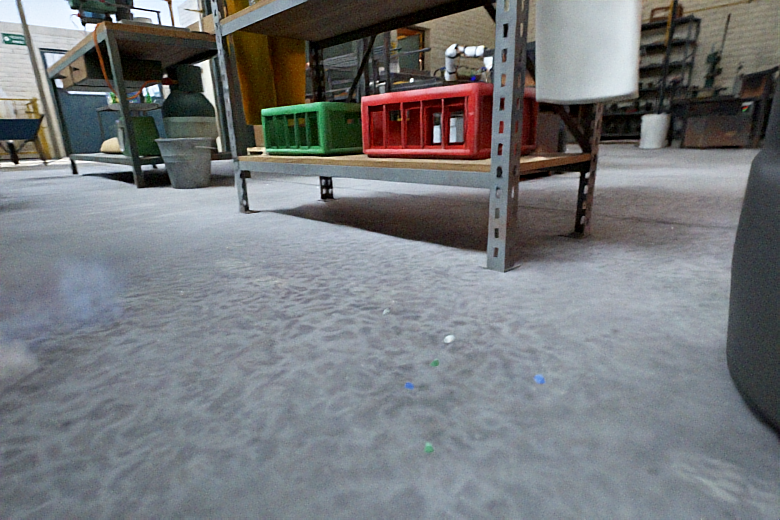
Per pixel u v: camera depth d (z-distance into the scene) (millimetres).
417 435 386
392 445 374
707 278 752
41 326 643
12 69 8300
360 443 378
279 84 1644
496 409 418
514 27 698
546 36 760
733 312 415
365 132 1106
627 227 1150
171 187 2497
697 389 439
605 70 754
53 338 602
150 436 396
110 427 410
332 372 493
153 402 447
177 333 605
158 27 2565
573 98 798
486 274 811
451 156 941
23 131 5401
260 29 1436
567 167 1079
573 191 1830
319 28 1448
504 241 804
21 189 2660
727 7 6893
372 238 1120
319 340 571
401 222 1308
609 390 442
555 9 753
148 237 1216
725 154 3678
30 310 707
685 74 7473
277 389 463
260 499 323
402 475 341
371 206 1616
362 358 521
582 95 790
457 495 321
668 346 526
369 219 1371
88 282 840
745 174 2228
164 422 415
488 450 365
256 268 895
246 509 315
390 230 1205
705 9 7059
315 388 463
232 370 504
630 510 304
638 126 7892
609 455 355
